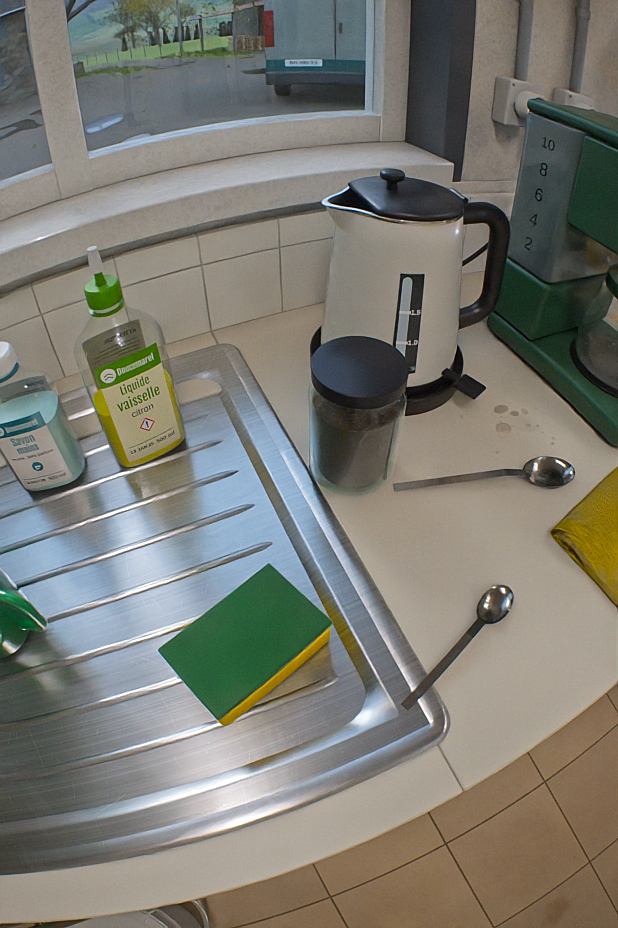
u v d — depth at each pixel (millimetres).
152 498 477
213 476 493
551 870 800
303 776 309
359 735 328
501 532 440
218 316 635
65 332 555
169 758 322
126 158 522
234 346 619
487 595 396
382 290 448
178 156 548
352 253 443
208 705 314
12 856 247
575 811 898
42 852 255
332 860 893
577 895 731
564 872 787
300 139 590
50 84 405
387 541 439
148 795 301
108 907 233
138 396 441
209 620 356
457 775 304
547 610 386
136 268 538
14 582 416
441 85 512
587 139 355
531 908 736
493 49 467
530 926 700
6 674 356
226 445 522
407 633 383
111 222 470
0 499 481
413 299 448
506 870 825
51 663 366
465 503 462
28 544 445
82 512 470
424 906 790
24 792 291
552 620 379
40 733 327
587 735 1033
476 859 859
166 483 492
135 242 527
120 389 424
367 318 474
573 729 1052
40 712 339
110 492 486
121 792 302
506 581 407
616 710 1063
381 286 445
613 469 482
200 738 334
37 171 496
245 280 611
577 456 496
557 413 539
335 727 339
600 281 540
